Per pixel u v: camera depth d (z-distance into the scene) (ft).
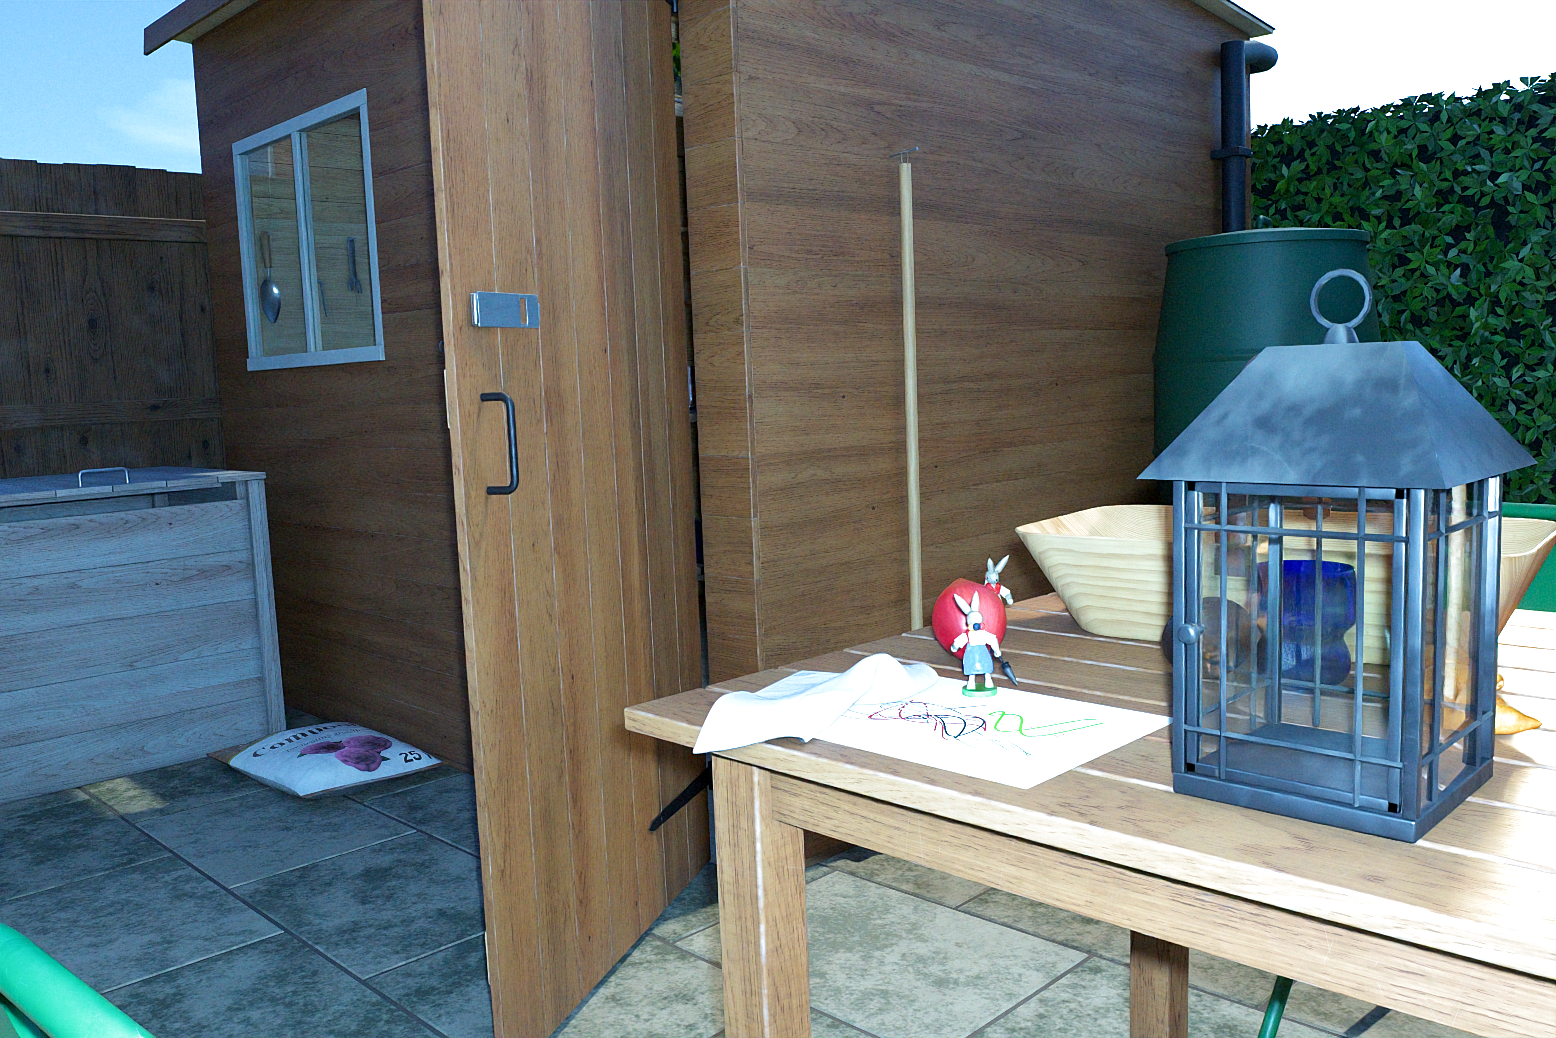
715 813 3.509
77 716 10.826
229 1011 6.770
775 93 7.888
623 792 7.156
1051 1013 6.431
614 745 7.043
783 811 3.391
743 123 7.710
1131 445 11.238
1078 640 4.149
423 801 10.181
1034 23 9.836
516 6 5.986
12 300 12.708
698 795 8.308
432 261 10.349
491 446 5.765
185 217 13.891
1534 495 11.358
